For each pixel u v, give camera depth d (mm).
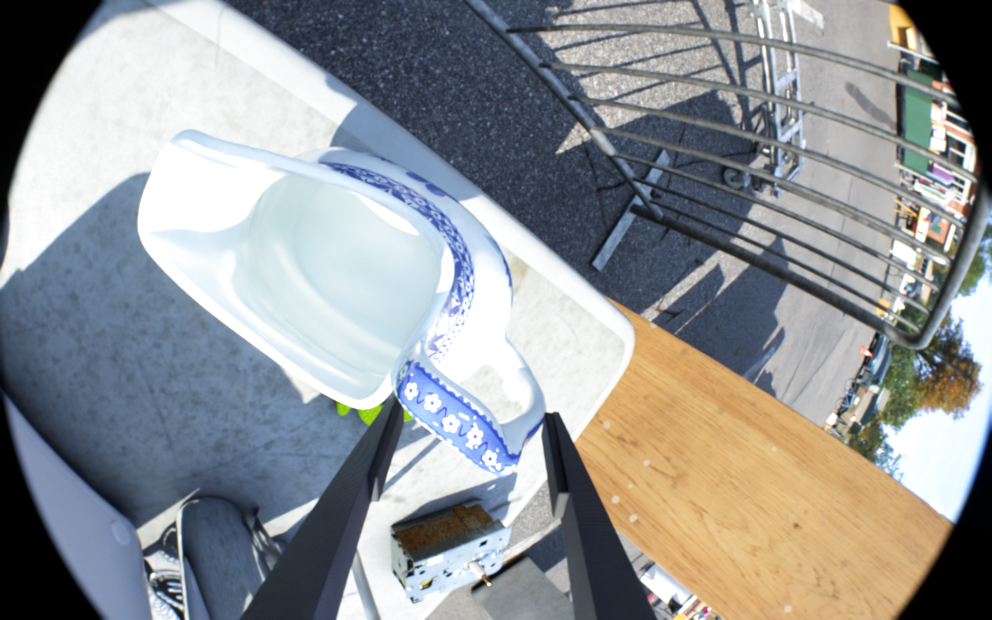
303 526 65
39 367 155
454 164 1098
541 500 2077
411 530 390
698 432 569
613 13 1139
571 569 72
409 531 388
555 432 106
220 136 189
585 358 444
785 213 820
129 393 205
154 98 156
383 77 896
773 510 458
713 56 1471
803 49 396
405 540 377
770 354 3410
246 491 283
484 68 1019
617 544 69
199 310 219
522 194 1256
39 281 144
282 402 276
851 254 4492
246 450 272
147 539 239
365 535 376
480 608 2357
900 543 315
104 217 163
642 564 4128
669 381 625
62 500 146
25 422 142
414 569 358
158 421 223
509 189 1224
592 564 64
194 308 217
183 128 174
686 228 1355
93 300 173
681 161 1605
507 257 334
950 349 24200
